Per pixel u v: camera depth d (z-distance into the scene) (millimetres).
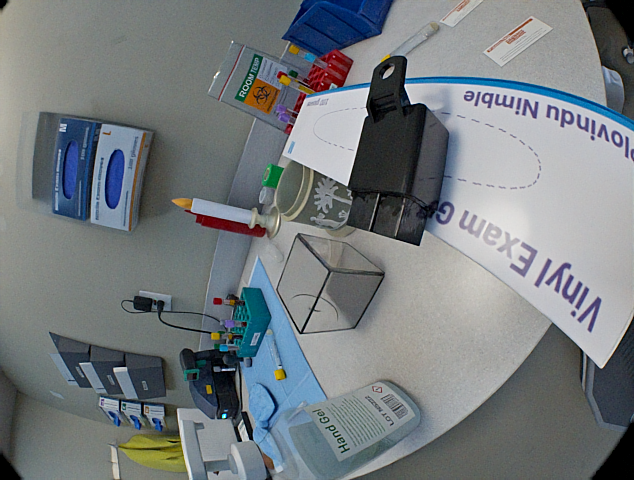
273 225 484
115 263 491
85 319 487
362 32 295
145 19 259
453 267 157
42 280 356
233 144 519
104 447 529
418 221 62
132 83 334
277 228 475
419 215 62
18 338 286
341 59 331
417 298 181
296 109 427
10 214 226
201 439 450
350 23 279
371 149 68
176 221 536
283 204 288
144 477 518
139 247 512
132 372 572
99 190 349
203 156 499
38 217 306
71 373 428
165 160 460
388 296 210
